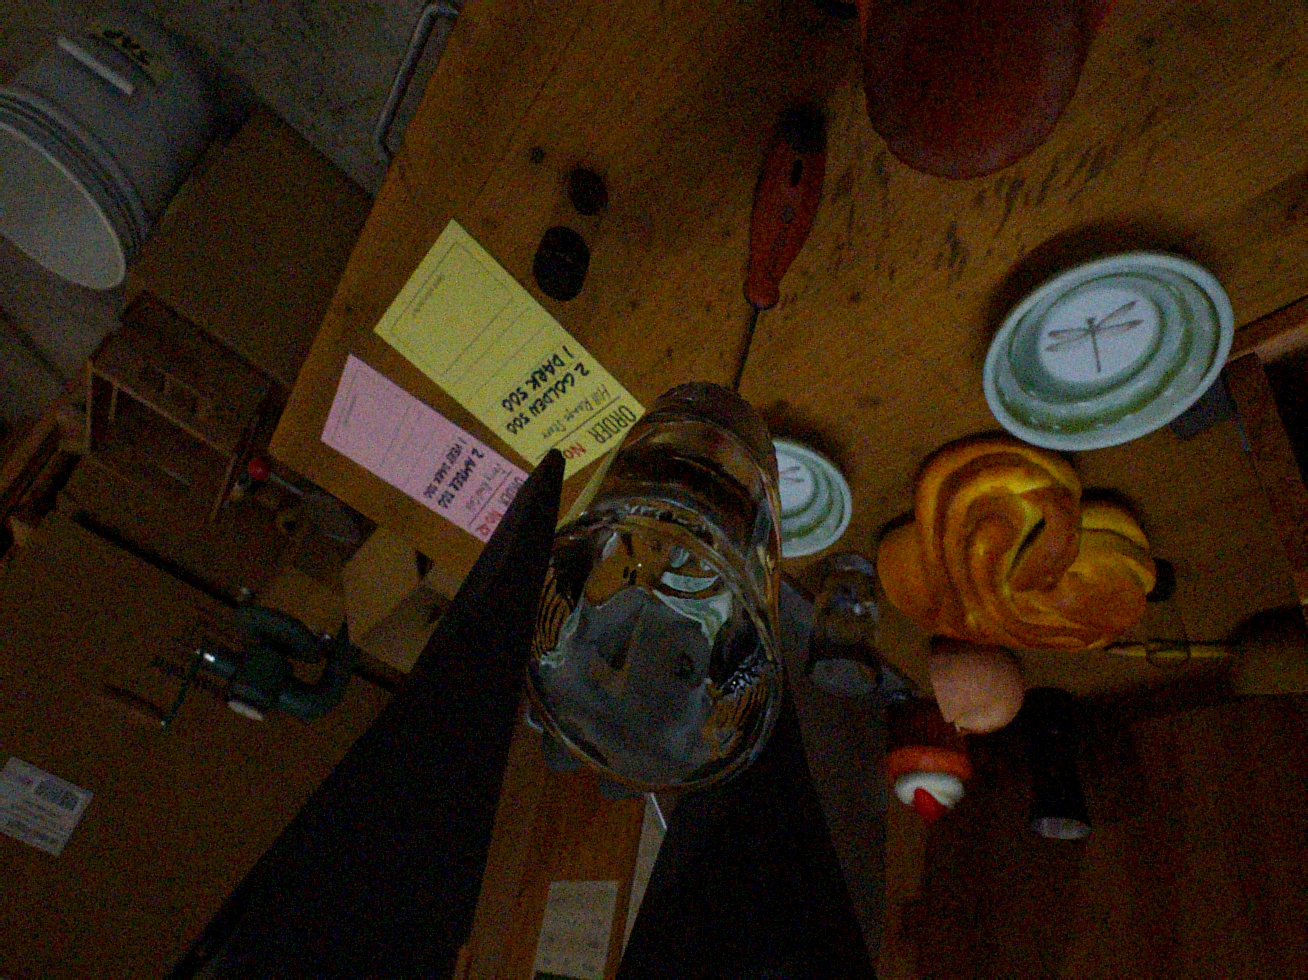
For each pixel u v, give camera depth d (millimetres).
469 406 441
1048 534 348
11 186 1270
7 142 1249
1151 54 230
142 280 1149
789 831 120
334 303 403
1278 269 271
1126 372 309
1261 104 233
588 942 981
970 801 627
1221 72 229
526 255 348
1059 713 527
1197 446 341
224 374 1209
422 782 74
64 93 1157
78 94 1171
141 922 1314
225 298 1232
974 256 296
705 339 362
